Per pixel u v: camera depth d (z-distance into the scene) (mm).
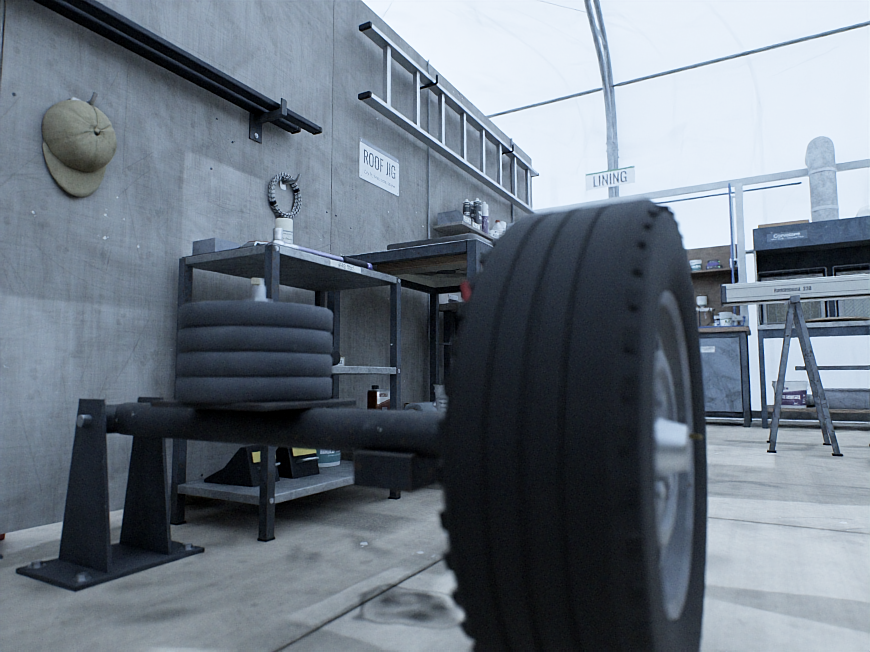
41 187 1541
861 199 5754
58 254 1571
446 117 3594
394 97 3082
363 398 2728
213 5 2064
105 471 1317
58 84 1591
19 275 1486
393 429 987
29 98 1525
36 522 1495
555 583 541
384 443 996
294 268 1880
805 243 4954
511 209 4462
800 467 2837
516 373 577
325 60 2595
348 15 2759
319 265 1831
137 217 1776
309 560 1405
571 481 527
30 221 1514
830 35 5902
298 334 1107
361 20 2850
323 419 1070
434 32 7294
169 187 1877
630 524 516
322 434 1062
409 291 3126
